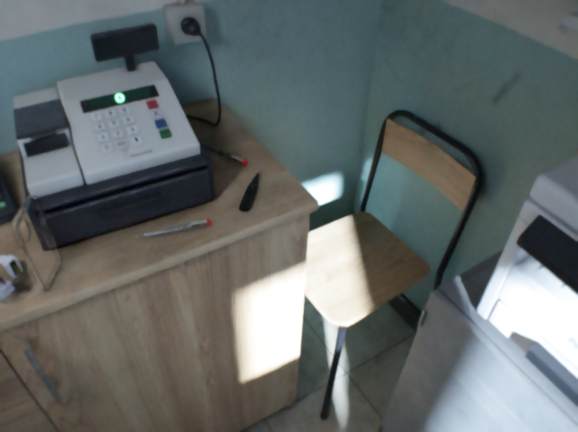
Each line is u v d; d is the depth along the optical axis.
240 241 0.895
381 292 1.331
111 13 0.991
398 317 1.819
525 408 0.782
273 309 1.091
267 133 1.428
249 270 0.960
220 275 0.921
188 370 1.055
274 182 0.974
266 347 1.176
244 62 1.243
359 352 1.697
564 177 0.659
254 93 1.318
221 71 1.223
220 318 1.003
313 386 1.591
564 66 0.947
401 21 1.321
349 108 1.550
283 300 1.091
